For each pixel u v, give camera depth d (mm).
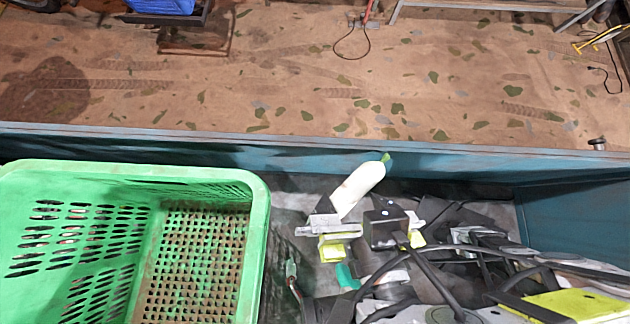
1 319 342
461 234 475
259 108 1505
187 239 608
